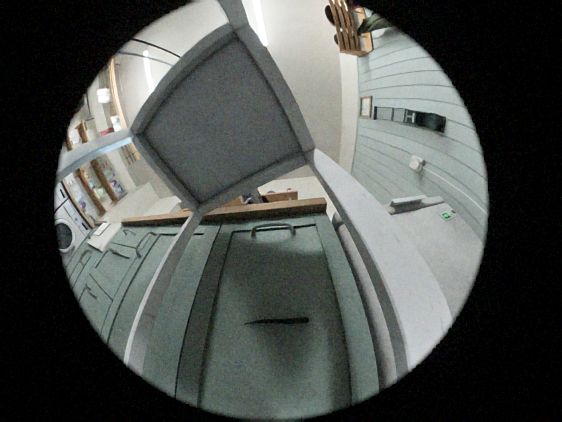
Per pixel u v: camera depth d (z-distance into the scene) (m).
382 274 0.054
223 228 0.431
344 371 0.090
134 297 0.212
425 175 0.453
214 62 0.159
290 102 0.199
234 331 0.182
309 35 0.700
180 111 0.219
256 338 0.170
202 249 0.362
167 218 0.477
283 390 0.080
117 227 0.504
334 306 0.200
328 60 0.893
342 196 0.118
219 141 0.274
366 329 0.138
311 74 1.038
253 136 0.270
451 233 0.192
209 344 0.155
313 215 0.422
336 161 1.740
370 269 0.072
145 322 0.112
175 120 0.230
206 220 0.472
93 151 0.102
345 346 0.129
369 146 0.983
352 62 0.711
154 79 0.877
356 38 0.441
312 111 1.333
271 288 0.258
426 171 0.440
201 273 0.293
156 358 0.095
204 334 0.168
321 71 0.999
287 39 0.761
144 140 0.238
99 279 0.215
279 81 0.174
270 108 0.231
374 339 0.129
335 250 0.302
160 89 0.156
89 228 0.704
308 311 0.204
